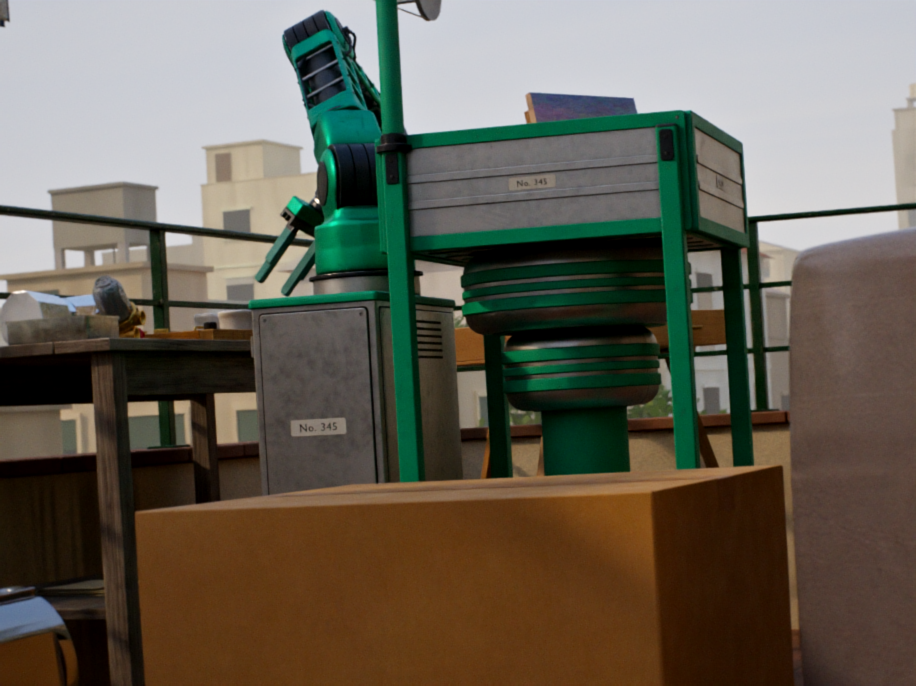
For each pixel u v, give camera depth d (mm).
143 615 2011
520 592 1881
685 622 1911
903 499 1681
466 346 4871
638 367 3179
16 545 3981
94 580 3760
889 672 1712
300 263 4141
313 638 1949
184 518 1997
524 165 3058
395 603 1922
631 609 1846
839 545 1779
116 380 3316
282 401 3188
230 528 1980
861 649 1751
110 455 3310
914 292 1667
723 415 5382
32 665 2354
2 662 2323
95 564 4235
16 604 2390
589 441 3199
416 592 1915
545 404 3177
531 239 3051
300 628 1954
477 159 3077
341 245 3357
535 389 3172
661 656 1837
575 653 1863
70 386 4050
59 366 3949
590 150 3032
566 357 3151
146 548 2010
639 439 5484
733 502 2100
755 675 2145
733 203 3298
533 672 1876
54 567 4096
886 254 1711
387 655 1924
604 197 3025
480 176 3073
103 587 3581
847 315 1763
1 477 3957
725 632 2041
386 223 3093
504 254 3152
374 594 1929
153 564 2007
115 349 3304
